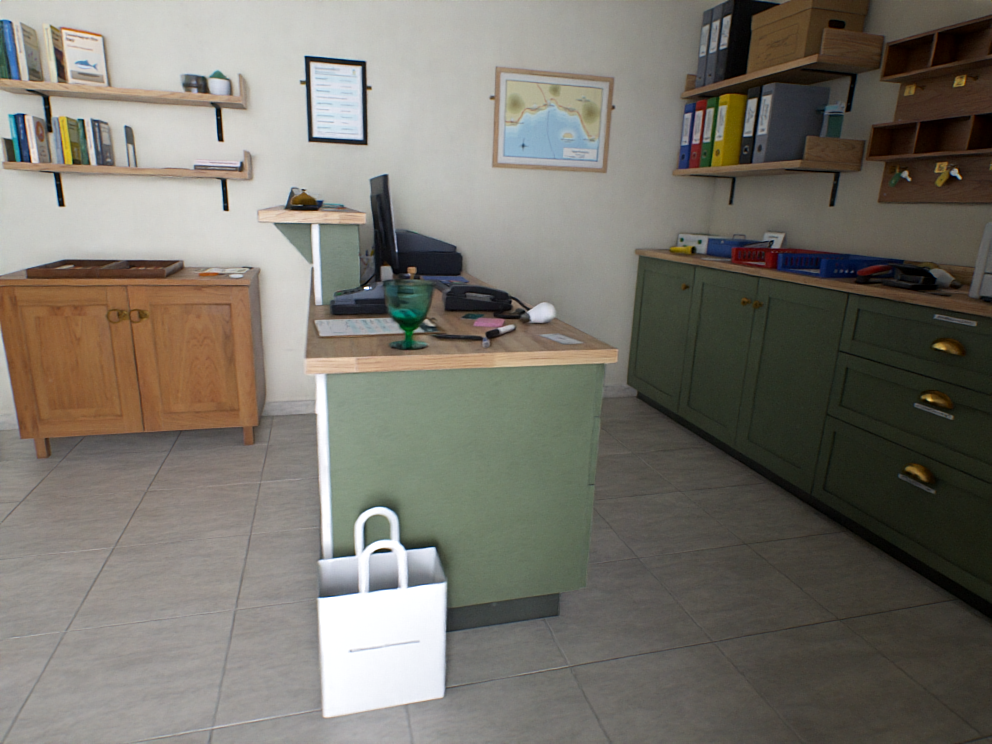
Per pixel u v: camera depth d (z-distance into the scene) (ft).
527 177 10.373
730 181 10.871
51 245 8.848
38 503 7.164
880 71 7.922
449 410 4.680
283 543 6.509
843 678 4.881
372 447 4.598
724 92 9.849
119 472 8.022
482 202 10.288
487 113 9.931
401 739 4.193
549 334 5.275
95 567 5.987
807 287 7.347
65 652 4.875
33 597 5.518
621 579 6.083
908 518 6.212
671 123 10.780
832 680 4.856
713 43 9.775
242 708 4.401
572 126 10.308
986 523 5.477
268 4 8.759
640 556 6.496
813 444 7.351
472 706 4.487
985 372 5.435
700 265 9.282
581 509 5.233
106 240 9.011
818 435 7.271
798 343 7.555
